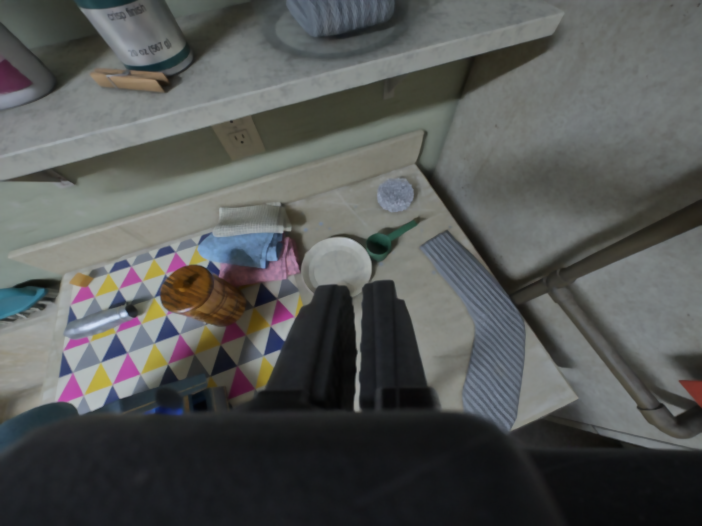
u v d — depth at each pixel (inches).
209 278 14.31
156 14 7.62
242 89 8.22
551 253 16.87
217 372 16.75
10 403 29.66
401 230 19.35
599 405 17.35
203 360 17.14
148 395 10.29
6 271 19.31
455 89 19.58
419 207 22.21
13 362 24.03
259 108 8.66
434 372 16.19
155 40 7.89
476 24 9.48
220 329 18.05
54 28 10.13
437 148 24.86
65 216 17.17
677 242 10.83
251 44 9.57
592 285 14.97
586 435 42.58
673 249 11.03
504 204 19.32
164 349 17.59
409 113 19.99
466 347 16.79
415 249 20.32
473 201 22.65
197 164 17.33
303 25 8.98
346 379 2.55
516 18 9.55
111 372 17.06
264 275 18.68
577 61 12.00
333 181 22.58
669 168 10.31
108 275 20.48
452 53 9.42
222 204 20.28
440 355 16.64
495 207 20.32
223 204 20.32
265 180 19.78
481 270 18.92
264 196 21.16
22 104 8.35
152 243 21.24
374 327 2.26
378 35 9.44
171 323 18.42
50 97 8.52
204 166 17.64
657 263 11.72
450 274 18.87
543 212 16.40
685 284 11.04
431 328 17.45
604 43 10.88
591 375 17.14
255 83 8.34
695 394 10.63
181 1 10.71
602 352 12.95
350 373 2.98
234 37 9.89
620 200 12.25
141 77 8.00
